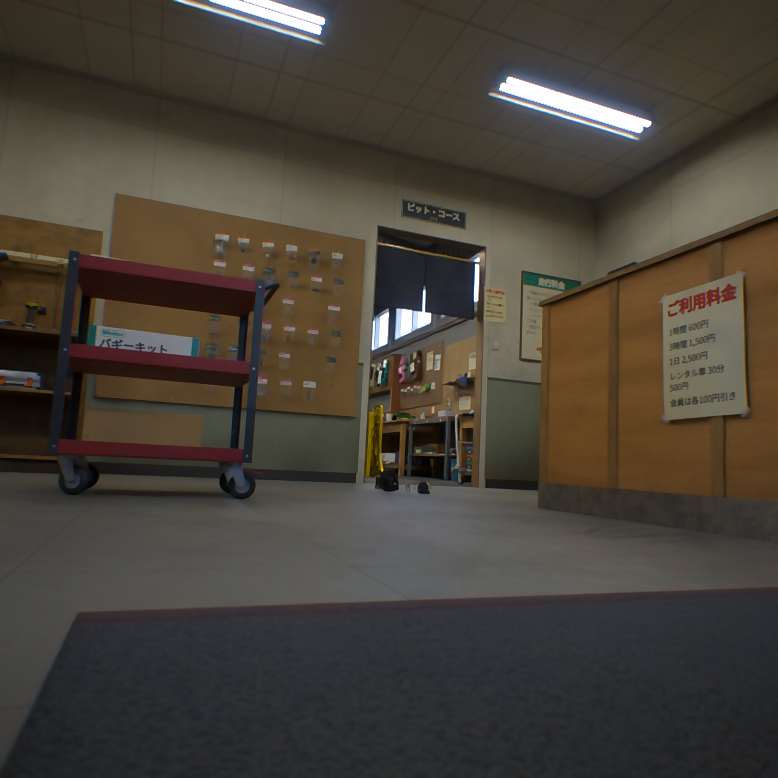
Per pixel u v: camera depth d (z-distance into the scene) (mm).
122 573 779
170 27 3624
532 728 360
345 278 4656
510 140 4680
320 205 4657
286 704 377
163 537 1128
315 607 629
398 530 1448
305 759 309
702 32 3448
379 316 11387
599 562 1088
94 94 4134
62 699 368
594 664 487
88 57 3941
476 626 586
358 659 470
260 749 318
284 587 744
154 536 1135
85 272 2125
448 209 5060
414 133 4649
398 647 506
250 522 1461
